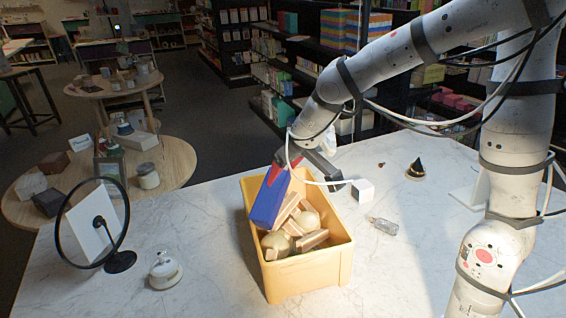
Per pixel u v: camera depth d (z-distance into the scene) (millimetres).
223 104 4742
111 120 3318
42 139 3950
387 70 551
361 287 886
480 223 601
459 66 488
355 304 842
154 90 5130
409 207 1170
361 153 1531
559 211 538
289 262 782
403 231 1066
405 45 514
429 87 2417
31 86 6051
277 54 3676
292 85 3634
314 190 1087
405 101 2280
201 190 1326
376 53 545
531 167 496
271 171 817
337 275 874
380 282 897
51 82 6239
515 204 570
